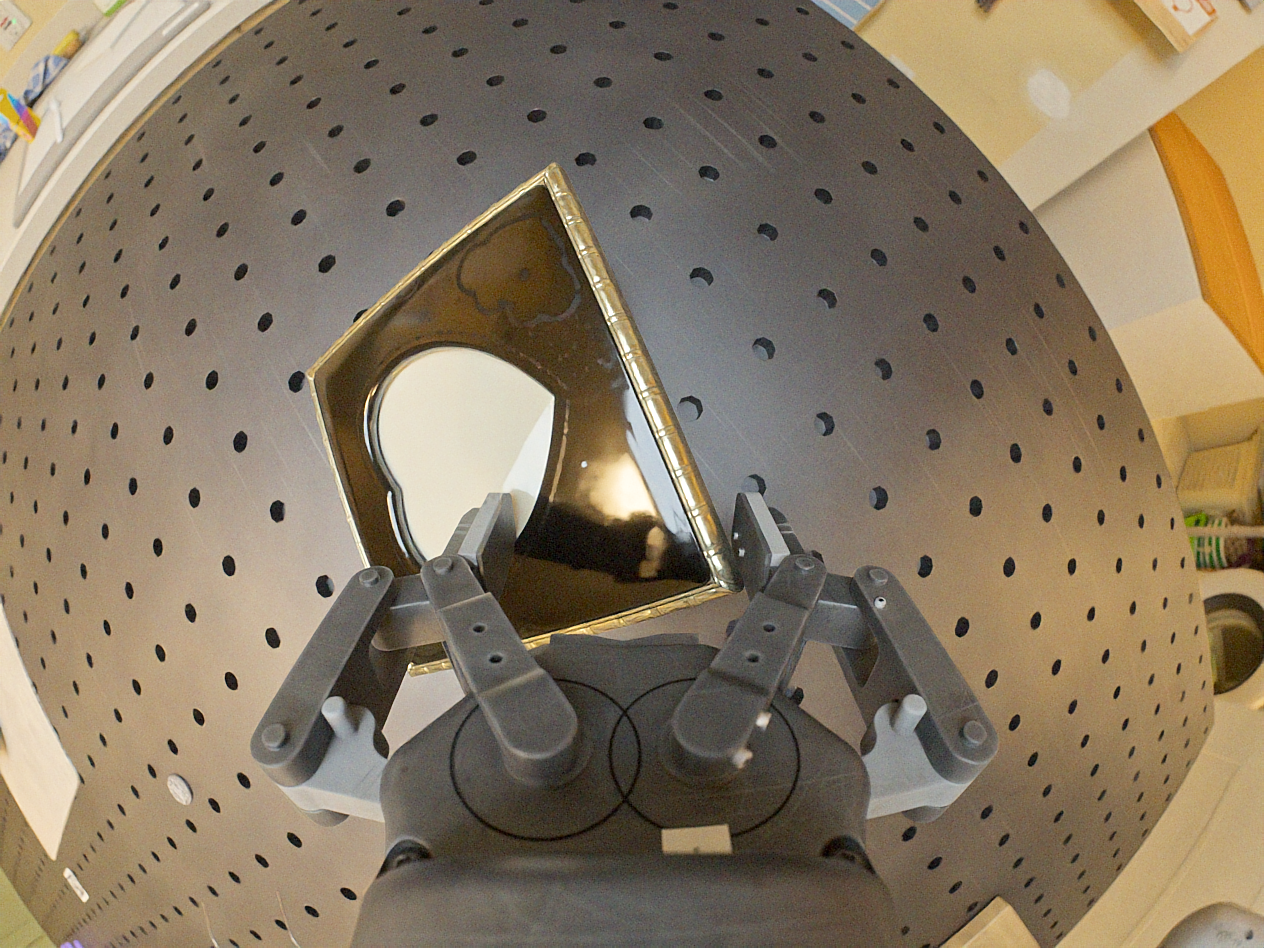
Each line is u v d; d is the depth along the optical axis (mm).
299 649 210
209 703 202
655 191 238
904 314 242
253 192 224
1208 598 784
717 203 239
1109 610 242
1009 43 477
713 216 239
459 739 70
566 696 80
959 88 649
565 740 63
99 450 205
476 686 74
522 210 141
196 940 175
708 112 244
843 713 226
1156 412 893
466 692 97
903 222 247
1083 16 310
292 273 222
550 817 59
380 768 68
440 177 231
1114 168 601
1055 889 226
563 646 91
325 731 70
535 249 141
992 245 252
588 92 241
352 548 216
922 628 91
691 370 232
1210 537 961
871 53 260
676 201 238
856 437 235
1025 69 494
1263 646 494
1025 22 414
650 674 85
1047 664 236
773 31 255
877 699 91
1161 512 252
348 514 186
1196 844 294
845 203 245
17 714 169
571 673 85
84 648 193
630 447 137
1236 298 434
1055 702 235
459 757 67
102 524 202
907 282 244
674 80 245
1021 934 203
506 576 144
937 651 85
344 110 231
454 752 67
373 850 204
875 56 260
